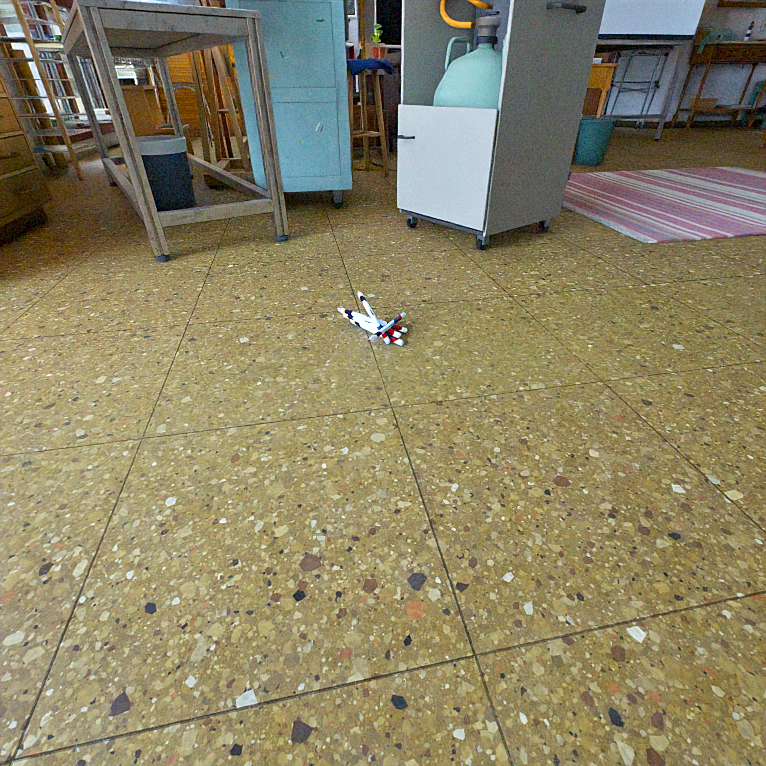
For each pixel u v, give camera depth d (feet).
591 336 3.118
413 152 4.806
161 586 1.575
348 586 1.572
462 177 4.416
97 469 2.056
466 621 1.469
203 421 2.346
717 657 1.376
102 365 2.818
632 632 1.439
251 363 2.832
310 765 1.161
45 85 7.423
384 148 8.193
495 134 3.992
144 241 5.045
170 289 3.861
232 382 2.652
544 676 1.333
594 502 1.884
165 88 7.501
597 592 1.551
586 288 3.847
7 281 4.026
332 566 1.637
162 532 1.765
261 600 1.531
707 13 15.130
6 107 5.067
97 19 3.394
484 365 2.802
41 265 4.380
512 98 3.921
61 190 7.479
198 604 1.520
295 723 1.237
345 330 3.208
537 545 1.709
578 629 1.447
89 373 2.740
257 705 1.273
